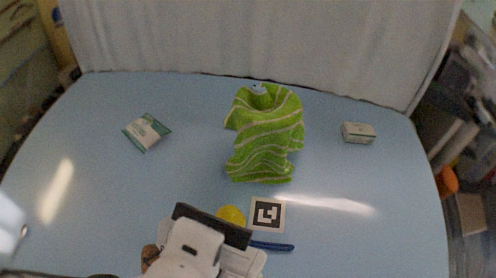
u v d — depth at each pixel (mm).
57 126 588
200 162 508
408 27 429
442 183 892
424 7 337
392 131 608
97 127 585
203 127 591
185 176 479
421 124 1234
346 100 713
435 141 1026
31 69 1260
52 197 389
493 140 619
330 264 336
